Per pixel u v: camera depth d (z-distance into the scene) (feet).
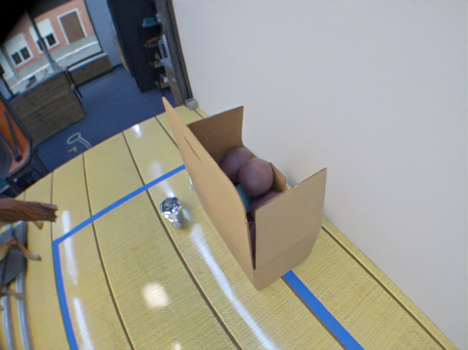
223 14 1.162
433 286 0.984
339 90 0.890
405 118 0.713
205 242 1.466
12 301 1.071
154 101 8.911
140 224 1.548
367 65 0.710
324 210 1.540
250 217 1.373
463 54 0.418
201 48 1.667
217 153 1.296
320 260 1.386
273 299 1.242
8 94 8.680
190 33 1.660
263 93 1.362
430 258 0.930
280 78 1.150
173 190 1.746
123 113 8.455
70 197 1.721
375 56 0.660
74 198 1.712
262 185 1.062
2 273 1.091
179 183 1.791
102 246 1.427
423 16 0.439
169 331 1.113
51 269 1.282
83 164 2.004
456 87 0.495
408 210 0.924
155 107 8.528
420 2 0.415
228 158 1.223
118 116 8.327
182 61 2.108
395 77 0.650
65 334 1.017
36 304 1.100
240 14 1.052
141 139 2.205
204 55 1.699
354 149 1.019
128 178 1.844
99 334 1.056
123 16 6.384
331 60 0.823
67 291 1.196
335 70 0.841
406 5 0.454
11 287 1.138
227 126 1.123
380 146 0.882
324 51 0.820
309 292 1.263
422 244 0.940
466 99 0.489
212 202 0.908
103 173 1.899
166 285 1.279
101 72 12.403
